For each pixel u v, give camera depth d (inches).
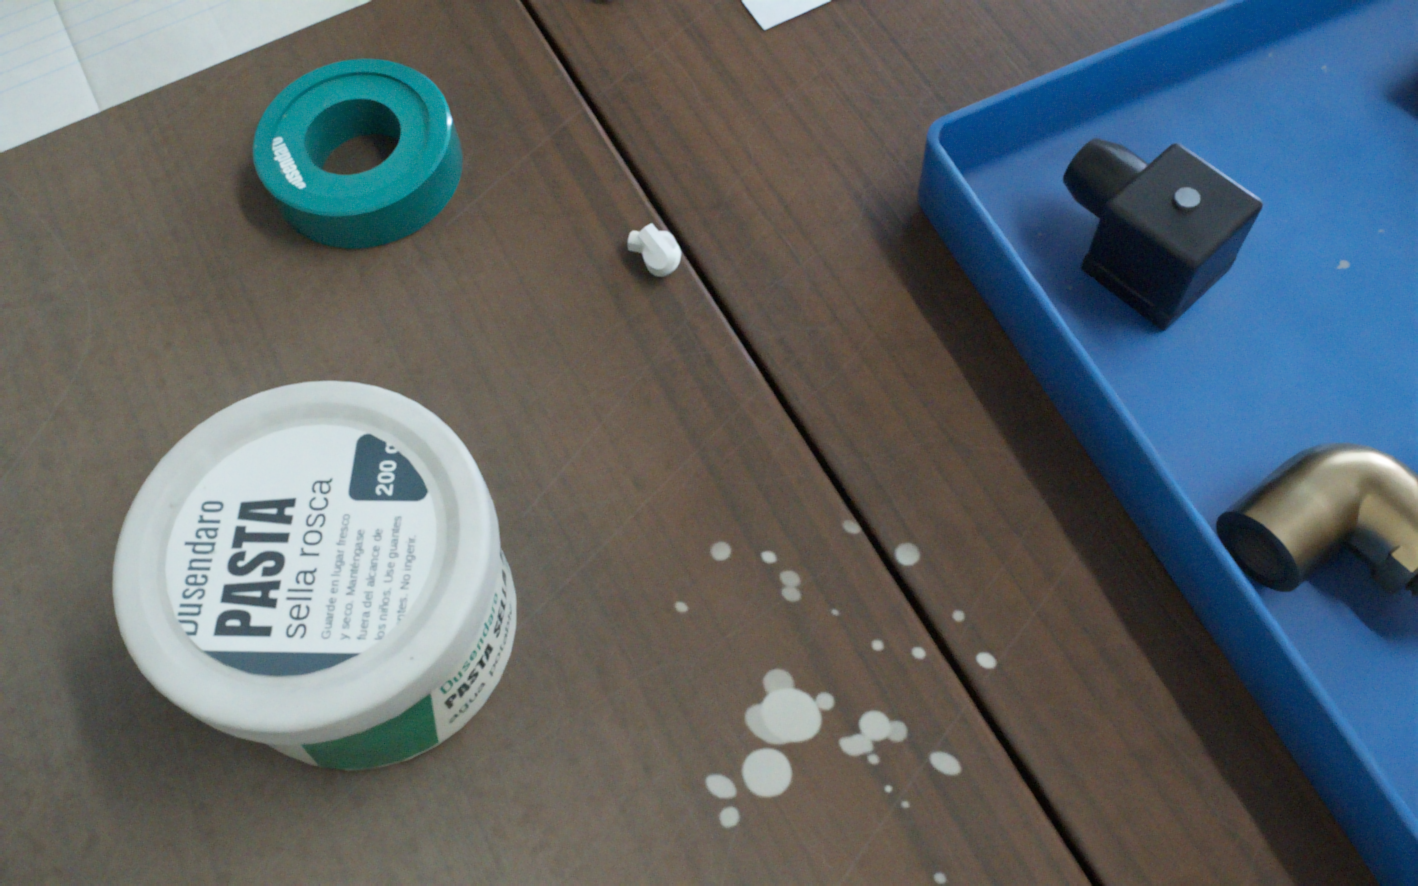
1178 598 12.35
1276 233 13.95
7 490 13.35
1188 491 12.70
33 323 14.22
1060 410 13.04
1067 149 14.54
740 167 14.76
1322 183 14.21
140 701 12.32
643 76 15.40
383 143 15.12
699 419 13.39
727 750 11.90
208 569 10.57
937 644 12.54
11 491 13.34
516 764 11.92
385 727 10.82
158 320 14.17
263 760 12.02
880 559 12.69
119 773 12.02
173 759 12.06
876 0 15.77
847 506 13.22
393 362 13.83
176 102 15.51
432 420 11.05
